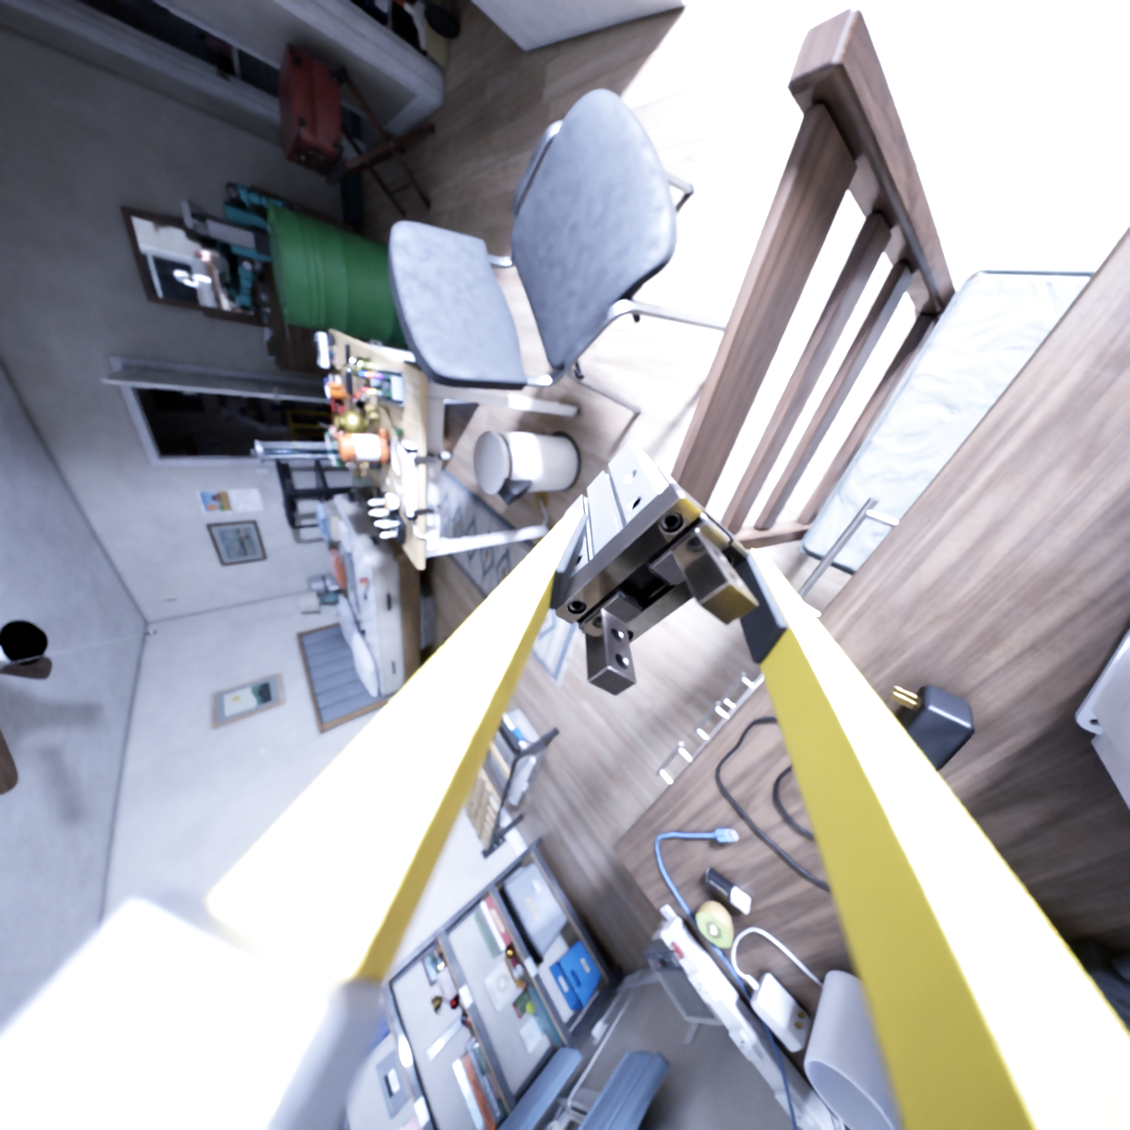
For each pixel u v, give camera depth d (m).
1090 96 0.481
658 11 0.907
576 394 1.473
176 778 2.773
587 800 2.061
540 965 2.379
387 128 2.131
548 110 1.279
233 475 3.739
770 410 0.936
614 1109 0.926
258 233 2.314
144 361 2.876
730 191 0.894
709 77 0.869
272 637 4.205
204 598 4.185
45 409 2.654
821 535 0.531
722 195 0.911
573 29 1.090
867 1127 0.289
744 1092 0.780
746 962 0.473
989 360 0.370
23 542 2.265
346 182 2.892
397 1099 1.564
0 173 2.003
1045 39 0.497
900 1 0.600
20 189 2.083
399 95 1.806
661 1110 0.958
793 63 0.740
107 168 2.264
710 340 1.017
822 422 0.407
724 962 0.506
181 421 4.318
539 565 0.068
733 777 0.433
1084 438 0.195
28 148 2.022
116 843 2.343
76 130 2.102
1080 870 0.223
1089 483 0.197
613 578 0.089
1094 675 0.208
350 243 1.850
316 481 4.122
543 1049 2.049
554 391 1.573
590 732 1.893
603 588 0.091
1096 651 0.206
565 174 0.747
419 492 1.161
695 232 0.983
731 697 1.198
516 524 2.045
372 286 1.952
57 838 1.897
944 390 0.402
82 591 2.827
